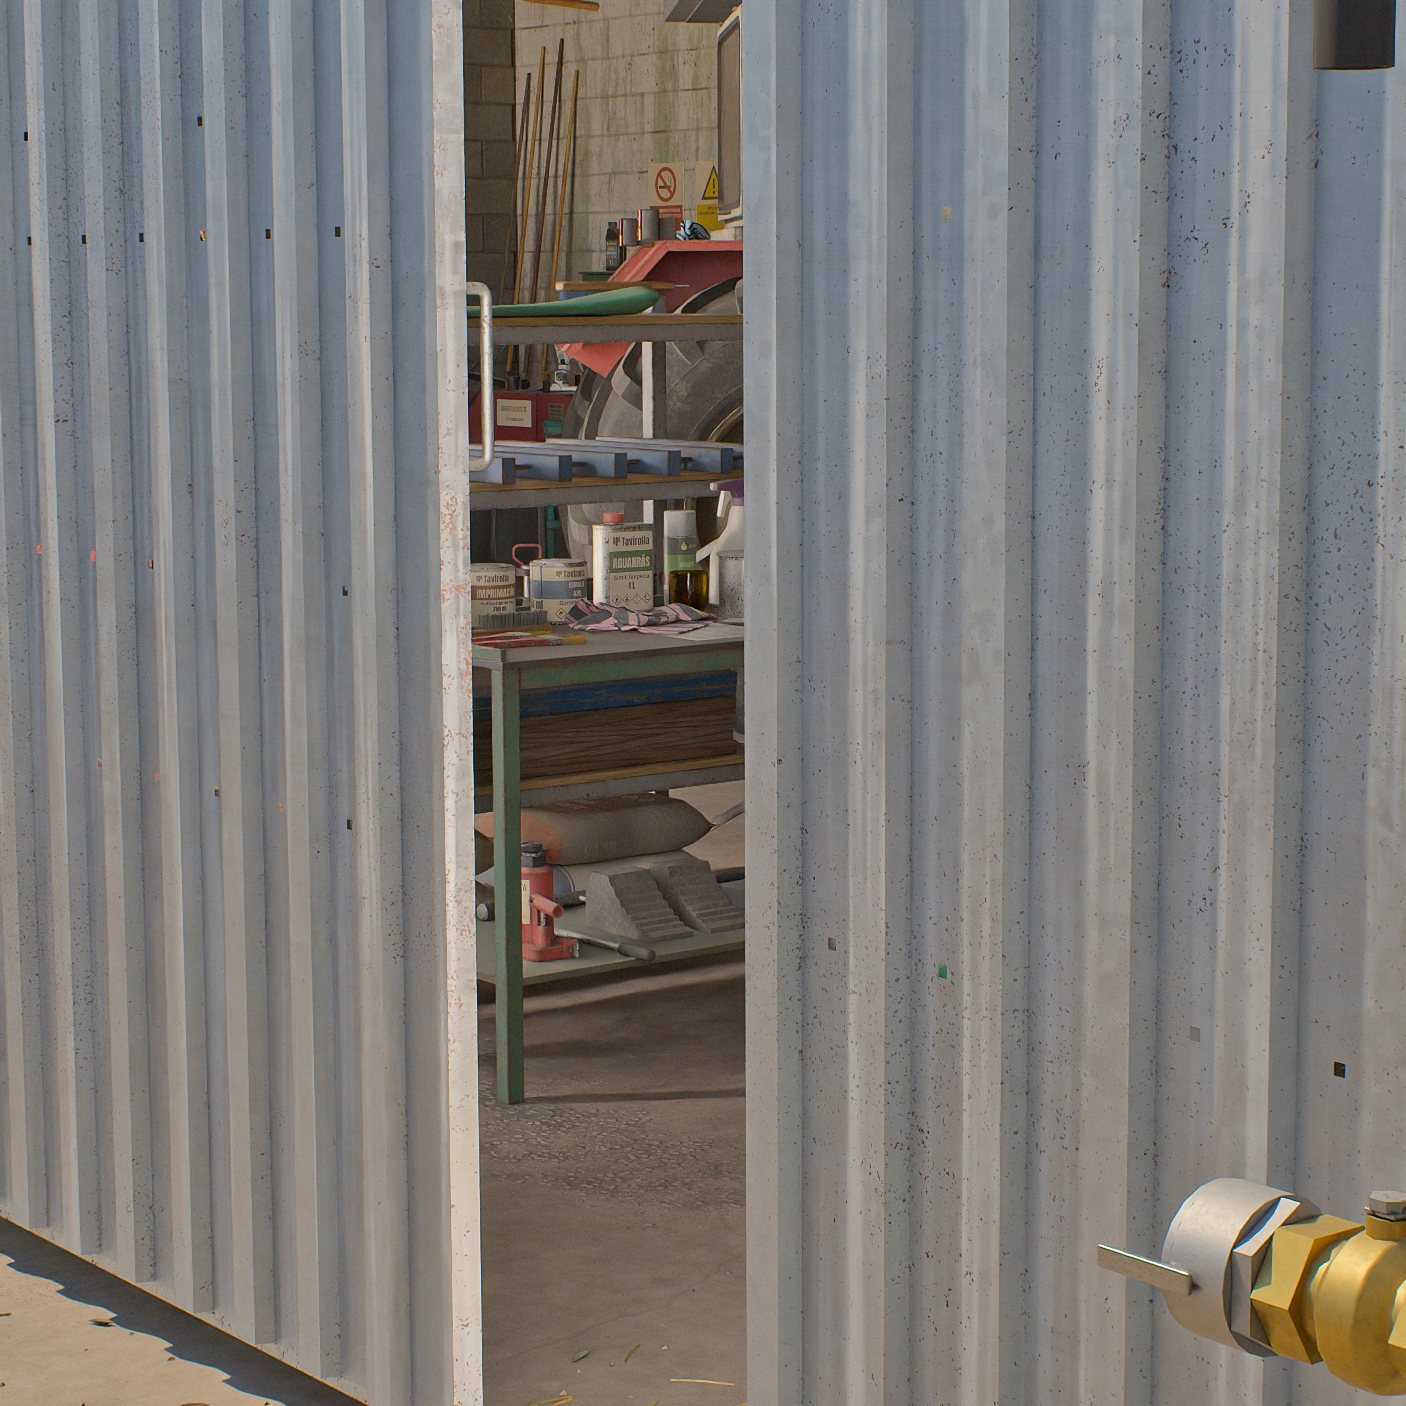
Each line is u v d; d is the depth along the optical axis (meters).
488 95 17.159
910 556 2.940
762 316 3.044
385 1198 3.738
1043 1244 2.878
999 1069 2.869
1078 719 2.785
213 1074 4.098
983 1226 2.905
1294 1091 2.620
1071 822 2.803
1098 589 2.718
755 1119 3.161
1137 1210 2.759
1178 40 2.623
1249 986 2.618
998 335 2.788
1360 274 2.493
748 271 3.055
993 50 2.763
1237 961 2.627
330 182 3.686
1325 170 2.512
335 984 3.834
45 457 4.273
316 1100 3.851
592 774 6.419
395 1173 3.736
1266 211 2.532
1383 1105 2.516
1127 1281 2.765
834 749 3.052
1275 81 2.513
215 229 3.859
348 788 3.771
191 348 3.980
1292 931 2.600
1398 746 2.472
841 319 2.990
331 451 3.736
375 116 3.573
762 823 3.112
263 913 3.955
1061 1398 2.877
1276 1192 1.522
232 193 3.832
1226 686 2.643
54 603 4.289
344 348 3.693
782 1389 3.171
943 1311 2.996
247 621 3.903
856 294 2.933
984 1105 2.890
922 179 2.884
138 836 4.197
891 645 2.945
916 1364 3.034
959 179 2.846
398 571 3.642
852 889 3.012
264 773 3.926
